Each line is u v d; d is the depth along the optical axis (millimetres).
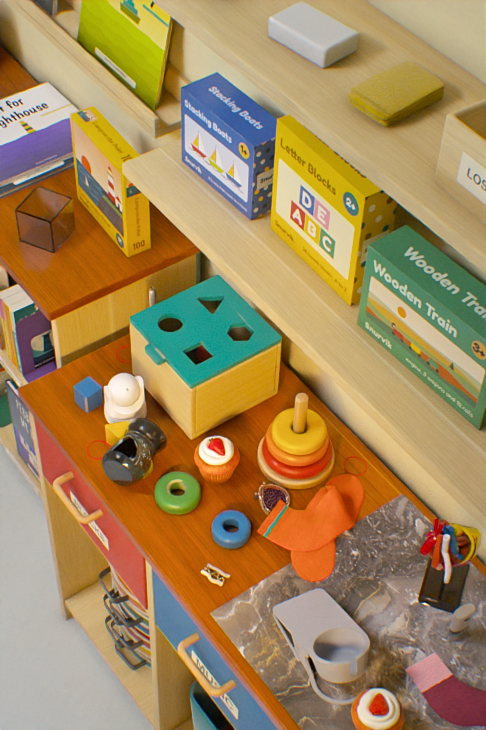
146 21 2010
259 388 2078
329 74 1444
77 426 2064
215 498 1970
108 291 2170
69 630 2691
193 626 1894
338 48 1445
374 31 1511
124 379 2014
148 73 2048
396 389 1585
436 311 1498
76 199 2316
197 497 1945
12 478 2971
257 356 2009
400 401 1571
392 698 1669
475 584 1872
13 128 2423
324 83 1431
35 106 2476
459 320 1467
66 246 2224
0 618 2706
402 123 1382
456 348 1499
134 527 1927
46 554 2824
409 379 1598
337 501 1926
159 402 2097
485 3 1386
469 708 1728
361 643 1736
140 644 2451
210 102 1768
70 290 2146
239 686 1831
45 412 2082
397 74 1411
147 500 1963
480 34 1415
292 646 1783
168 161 1895
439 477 1498
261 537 1921
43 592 2755
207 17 1520
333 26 1464
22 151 2374
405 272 1520
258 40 1489
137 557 1989
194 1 1545
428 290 1499
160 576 1883
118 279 2171
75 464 2013
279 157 1685
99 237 2244
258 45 1481
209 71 1979
